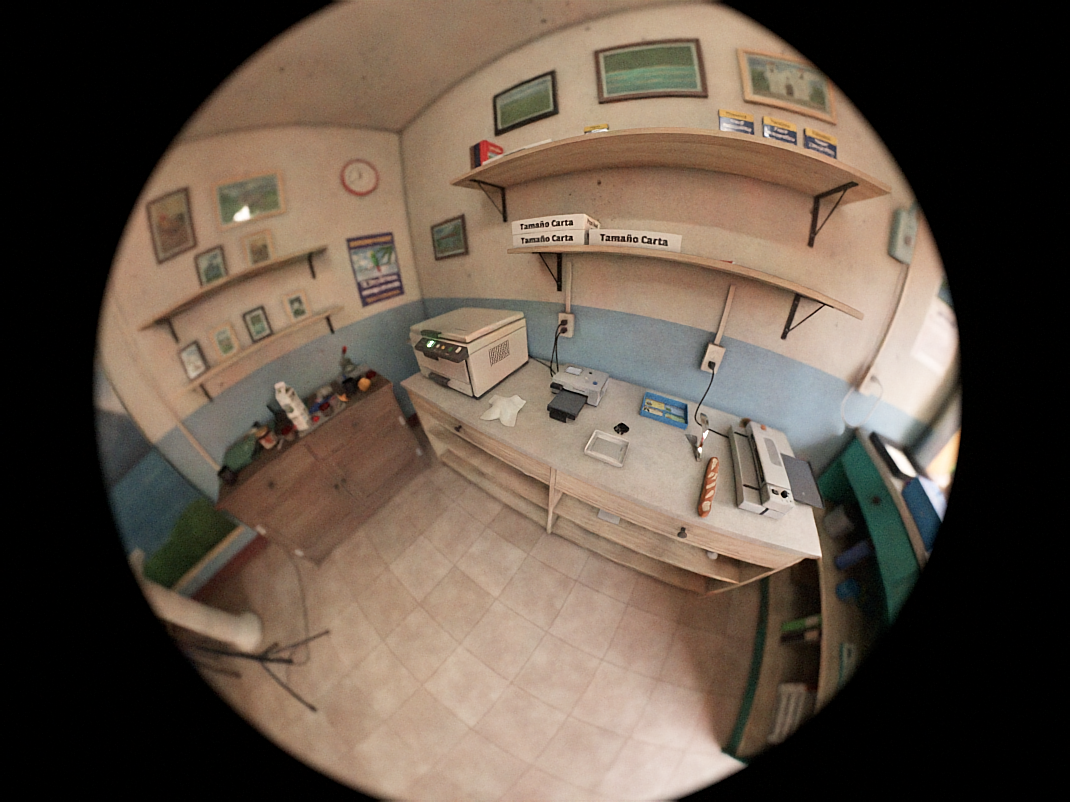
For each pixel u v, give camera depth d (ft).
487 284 3.824
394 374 5.178
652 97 0.933
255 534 2.188
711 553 1.861
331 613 1.847
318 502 2.614
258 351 2.254
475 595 2.640
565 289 3.069
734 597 1.840
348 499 3.144
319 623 1.606
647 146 1.138
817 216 0.677
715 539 1.411
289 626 1.287
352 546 3.060
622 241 1.692
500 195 2.697
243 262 1.536
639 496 1.698
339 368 3.862
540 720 0.968
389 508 3.932
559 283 3.059
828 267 0.844
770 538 1.010
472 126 2.076
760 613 1.372
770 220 1.090
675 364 2.673
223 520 1.500
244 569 1.662
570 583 2.775
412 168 3.077
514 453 2.562
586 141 1.243
